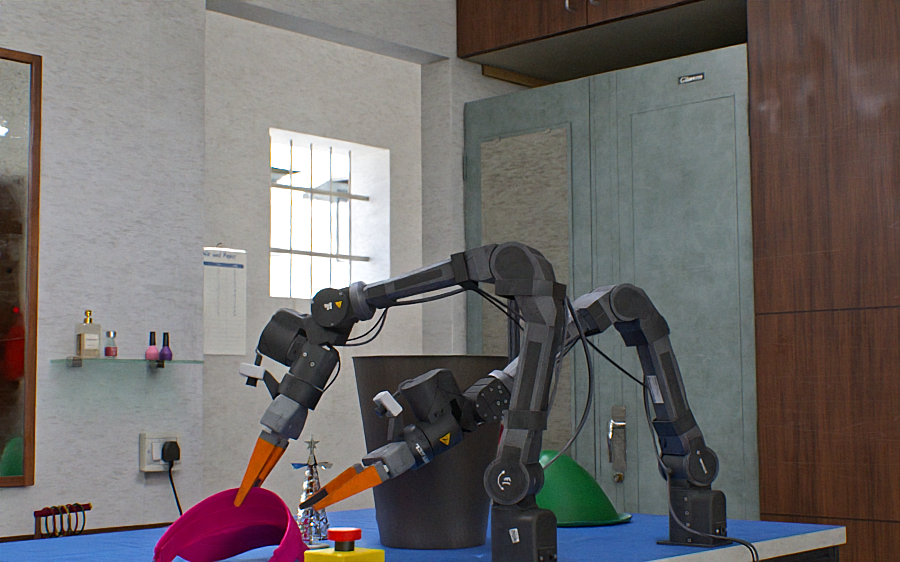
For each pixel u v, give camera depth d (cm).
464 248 378.7
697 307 323.4
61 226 283.8
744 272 315.1
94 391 287.2
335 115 498.0
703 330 321.9
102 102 293.3
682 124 329.3
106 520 287.4
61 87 285.9
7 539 268.5
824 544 228.8
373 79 514.0
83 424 284.7
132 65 299.7
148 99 302.4
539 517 172.1
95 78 292.3
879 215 290.8
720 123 321.9
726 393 316.6
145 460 292.0
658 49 373.0
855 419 291.9
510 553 173.3
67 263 284.3
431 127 383.0
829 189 299.3
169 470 294.6
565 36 358.8
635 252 336.8
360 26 353.6
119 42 297.5
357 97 507.0
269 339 186.9
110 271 292.0
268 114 473.9
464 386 205.3
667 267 330.0
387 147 517.3
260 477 186.6
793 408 302.2
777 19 310.7
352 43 363.1
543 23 359.2
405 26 366.5
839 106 298.7
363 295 183.7
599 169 346.0
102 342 289.4
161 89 305.1
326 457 483.9
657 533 225.7
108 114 294.2
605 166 344.7
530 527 171.6
